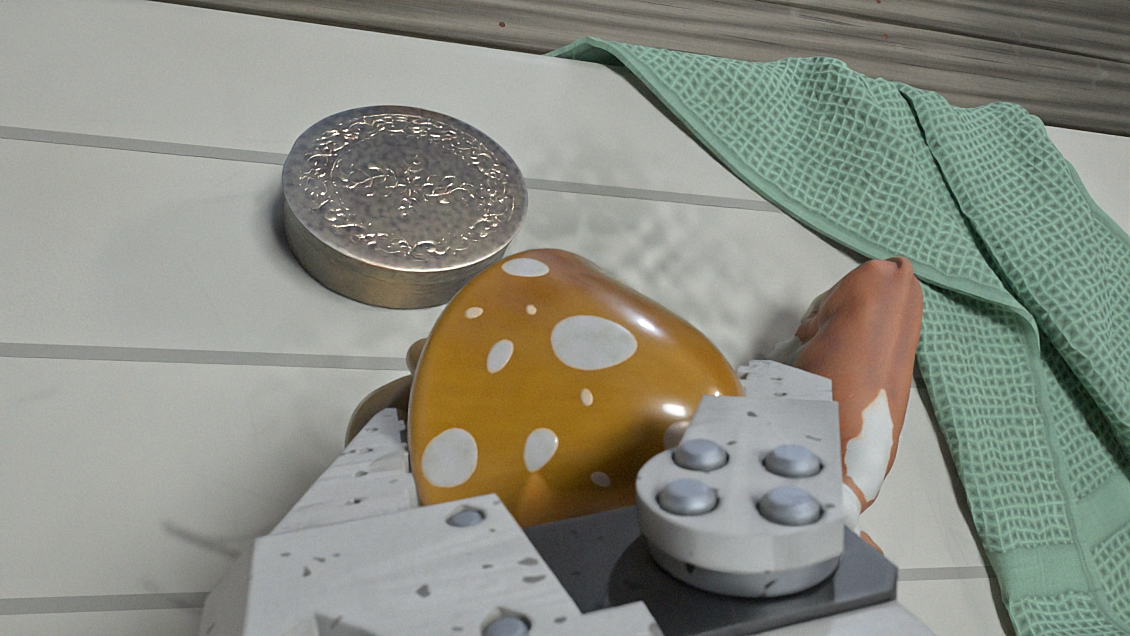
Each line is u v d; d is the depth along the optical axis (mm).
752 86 418
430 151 320
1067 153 479
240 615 79
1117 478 408
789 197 408
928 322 396
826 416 104
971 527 380
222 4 997
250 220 336
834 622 79
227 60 357
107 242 318
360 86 370
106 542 286
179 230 327
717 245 393
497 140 380
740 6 1220
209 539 294
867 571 85
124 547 287
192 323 317
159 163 334
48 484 287
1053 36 1391
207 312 320
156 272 320
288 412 316
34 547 279
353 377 327
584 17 1135
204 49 355
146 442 299
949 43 1315
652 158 400
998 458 386
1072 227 426
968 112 467
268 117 353
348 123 314
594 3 1148
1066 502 391
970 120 461
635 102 408
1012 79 1327
